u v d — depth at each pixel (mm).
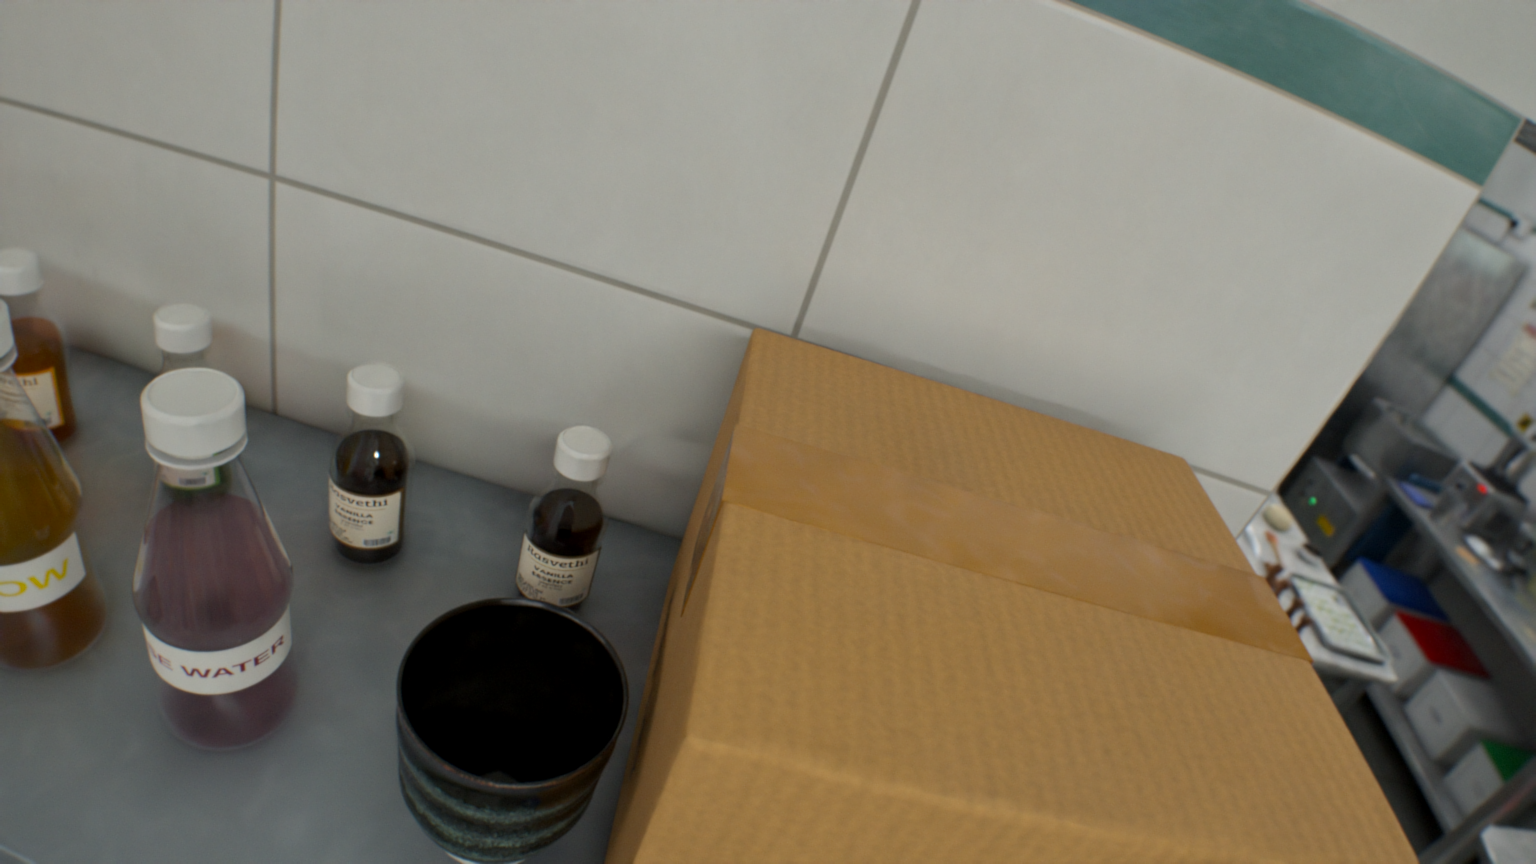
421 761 267
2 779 281
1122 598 299
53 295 484
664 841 224
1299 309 406
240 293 469
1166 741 243
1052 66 362
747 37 370
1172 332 421
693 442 490
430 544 461
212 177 432
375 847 317
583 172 411
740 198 409
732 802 212
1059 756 227
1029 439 385
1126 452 405
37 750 297
